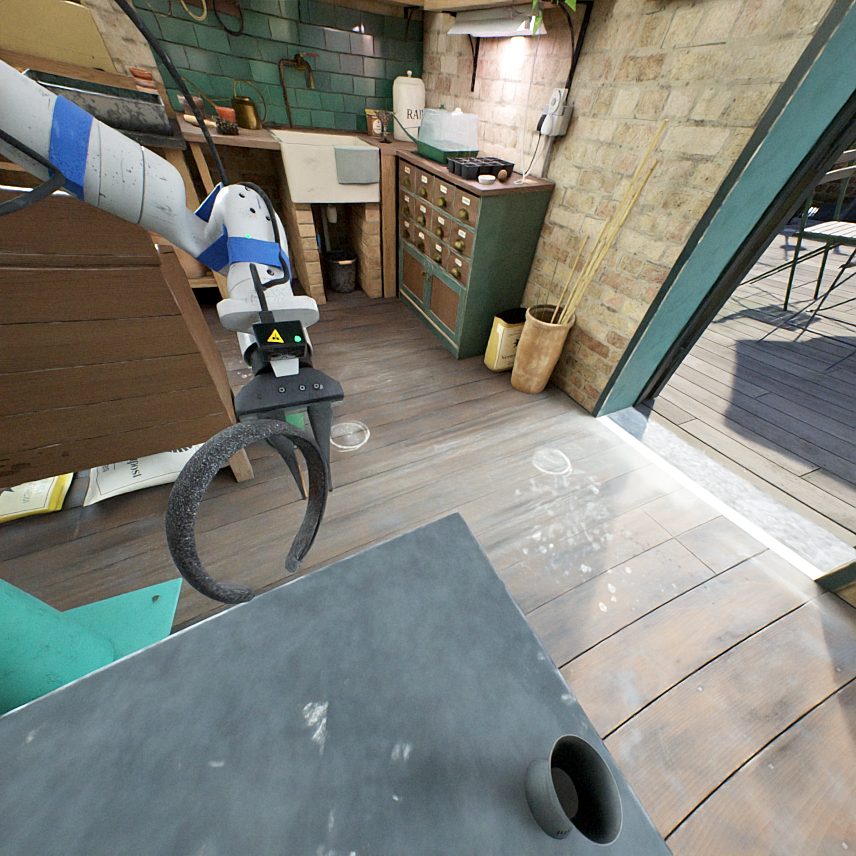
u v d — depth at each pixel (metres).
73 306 0.936
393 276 2.879
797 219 4.902
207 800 0.338
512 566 1.317
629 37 1.497
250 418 0.377
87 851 0.325
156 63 2.204
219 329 2.404
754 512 1.577
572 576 1.309
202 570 0.269
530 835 0.333
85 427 1.118
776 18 1.189
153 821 0.332
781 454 1.844
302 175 2.249
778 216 1.538
